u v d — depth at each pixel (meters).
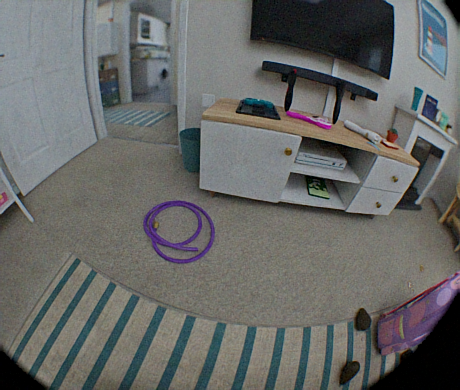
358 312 0.304
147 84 3.718
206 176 0.823
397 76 0.573
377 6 0.360
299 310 0.402
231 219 0.827
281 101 0.969
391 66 0.526
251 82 0.962
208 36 0.871
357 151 0.693
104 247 0.613
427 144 0.505
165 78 4.407
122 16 2.066
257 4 0.642
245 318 0.406
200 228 0.756
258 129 0.637
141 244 0.664
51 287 0.358
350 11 0.474
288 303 0.438
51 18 0.576
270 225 0.791
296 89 0.902
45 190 0.842
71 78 1.007
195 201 0.929
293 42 0.707
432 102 0.390
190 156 1.084
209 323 0.391
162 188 1.005
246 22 0.771
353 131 0.687
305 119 0.713
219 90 1.041
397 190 0.542
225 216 0.844
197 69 1.002
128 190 0.963
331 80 0.728
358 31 0.522
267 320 0.390
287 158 0.663
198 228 0.753
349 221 0.760
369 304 0.310
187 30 0.874
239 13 0.748
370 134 0.576
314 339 0.275
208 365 0.246
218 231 0.761
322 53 0.686
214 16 0.792
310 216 0.828
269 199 0.796
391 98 0.669
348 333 0.240
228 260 0.628
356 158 0.696
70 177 1.003
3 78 0.431
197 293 0.497
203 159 0.776
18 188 0.748
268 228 0.775
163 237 0.712
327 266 0.549
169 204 0.874
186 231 0.752
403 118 0.614
